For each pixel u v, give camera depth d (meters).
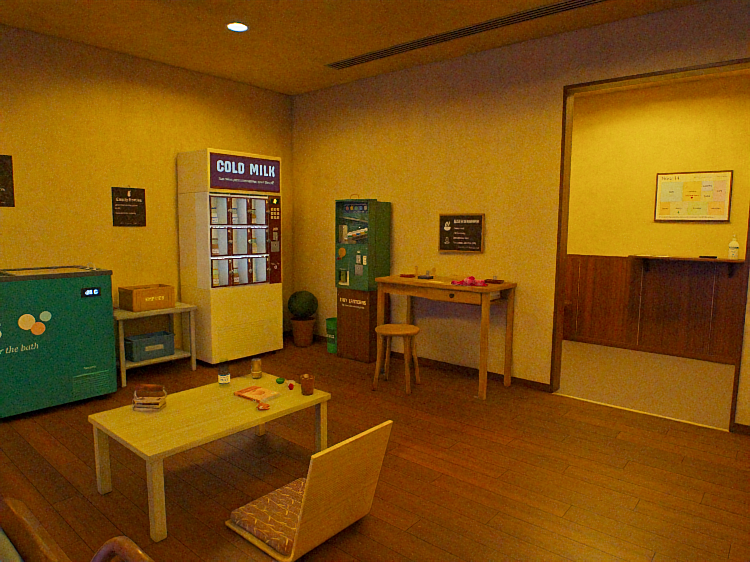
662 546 1.805
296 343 4.788
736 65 2.707
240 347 4.162
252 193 4.139
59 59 3.419
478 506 2.079
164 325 4.178
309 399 2.342
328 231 4.830
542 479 2.305
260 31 3.323
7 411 2.815
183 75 4.127
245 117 4.622
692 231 4.379
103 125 3.682
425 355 4.206
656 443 2.691
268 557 1.739
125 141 3.814
